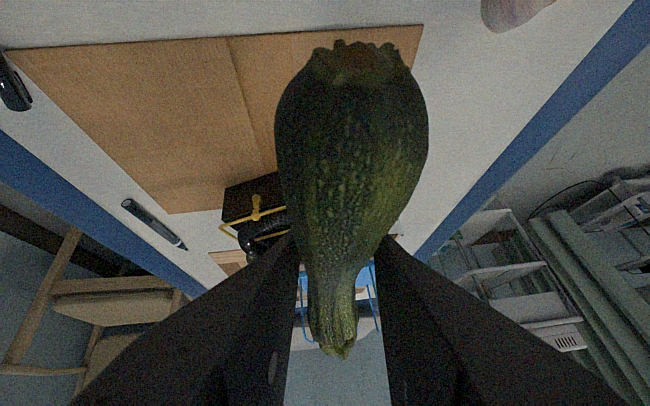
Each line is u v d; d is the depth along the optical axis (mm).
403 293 66
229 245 446
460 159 329
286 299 84
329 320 133
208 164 272
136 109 210
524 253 1743
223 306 55
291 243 89
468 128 284
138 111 212
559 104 281
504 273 1306
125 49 173
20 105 187
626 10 204
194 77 194
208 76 195
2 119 206
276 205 270
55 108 204
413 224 474
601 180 1694
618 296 1267
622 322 1248
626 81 1022
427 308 54
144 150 246
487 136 299
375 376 1584
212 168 278
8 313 1138
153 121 221
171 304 1155
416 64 213
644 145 1417
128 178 279
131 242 401
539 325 1060
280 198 271
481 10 163
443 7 180
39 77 180
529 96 258
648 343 1195
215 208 342
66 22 160
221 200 328
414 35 190
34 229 1276
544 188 1682
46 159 244
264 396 63
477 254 2103
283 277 79
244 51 184
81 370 1286
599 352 1330
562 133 1238
